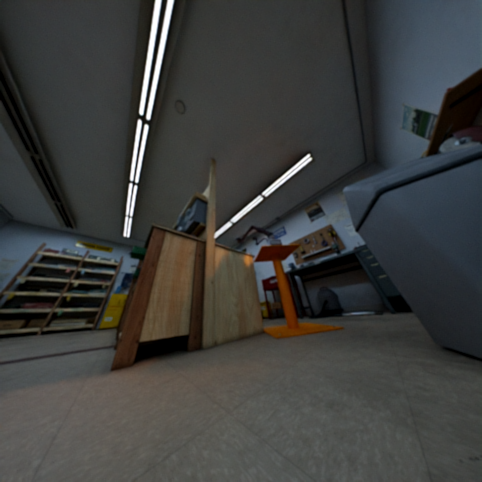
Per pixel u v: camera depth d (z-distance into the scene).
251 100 1.584
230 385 0.375
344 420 0.221
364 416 0.224
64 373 0.526
